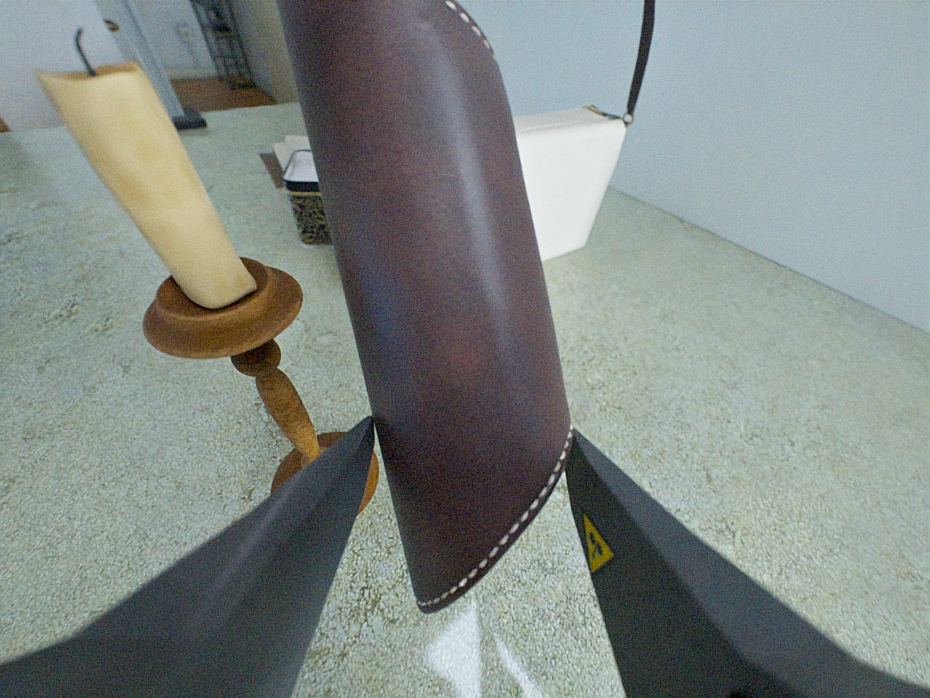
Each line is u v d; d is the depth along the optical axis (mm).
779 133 367
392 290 76
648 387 272
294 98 2368
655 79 424
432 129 74
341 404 236
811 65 331
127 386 230
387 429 84
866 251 360
